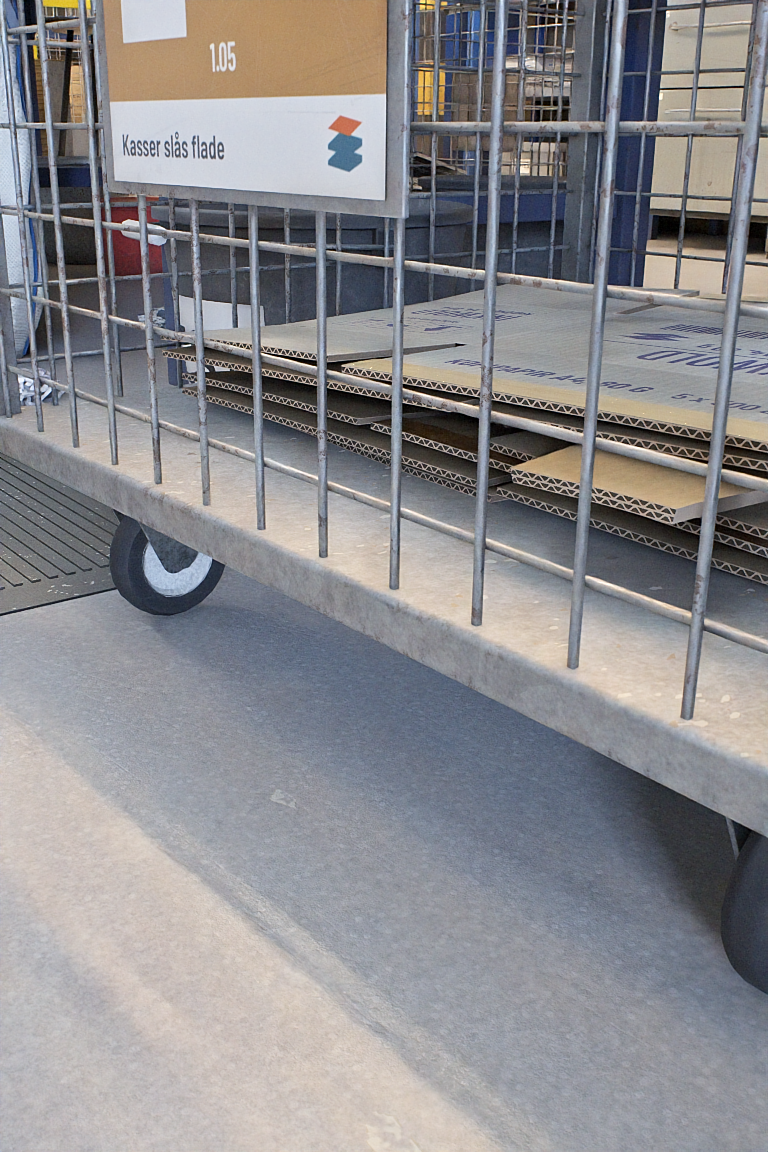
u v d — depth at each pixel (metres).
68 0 5.698
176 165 0.534
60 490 1.116
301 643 0.806
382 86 0.418
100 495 0.678
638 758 0.395
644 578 0.509
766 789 0.357
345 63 0.430
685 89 3.769
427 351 0.707
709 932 0.517
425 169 2.384
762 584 0.503
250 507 0.599
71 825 0.591
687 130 0.342
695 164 3.575
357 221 0.999
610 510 0.570
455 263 1.113
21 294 0.731
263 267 0.900
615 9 0.348
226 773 0.641
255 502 0.608
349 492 0.509
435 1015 0.466
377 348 0.691
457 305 0.901
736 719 0.386
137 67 0.542
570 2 4.619
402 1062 0.442
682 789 0.383
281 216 0.992
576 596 0.412
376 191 0.432
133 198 2.954
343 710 0.712
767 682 0.412
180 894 0.538
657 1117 0.419
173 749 0.665
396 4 0.404
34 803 0.610
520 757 0.661
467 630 0.454
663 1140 0.409
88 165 2.985
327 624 0.837
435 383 0.596
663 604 0.389
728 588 0.499
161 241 1.032
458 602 0.480
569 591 0.493
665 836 0.587
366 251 1.020
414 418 0.685
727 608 0.477
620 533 0.546
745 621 0.465
